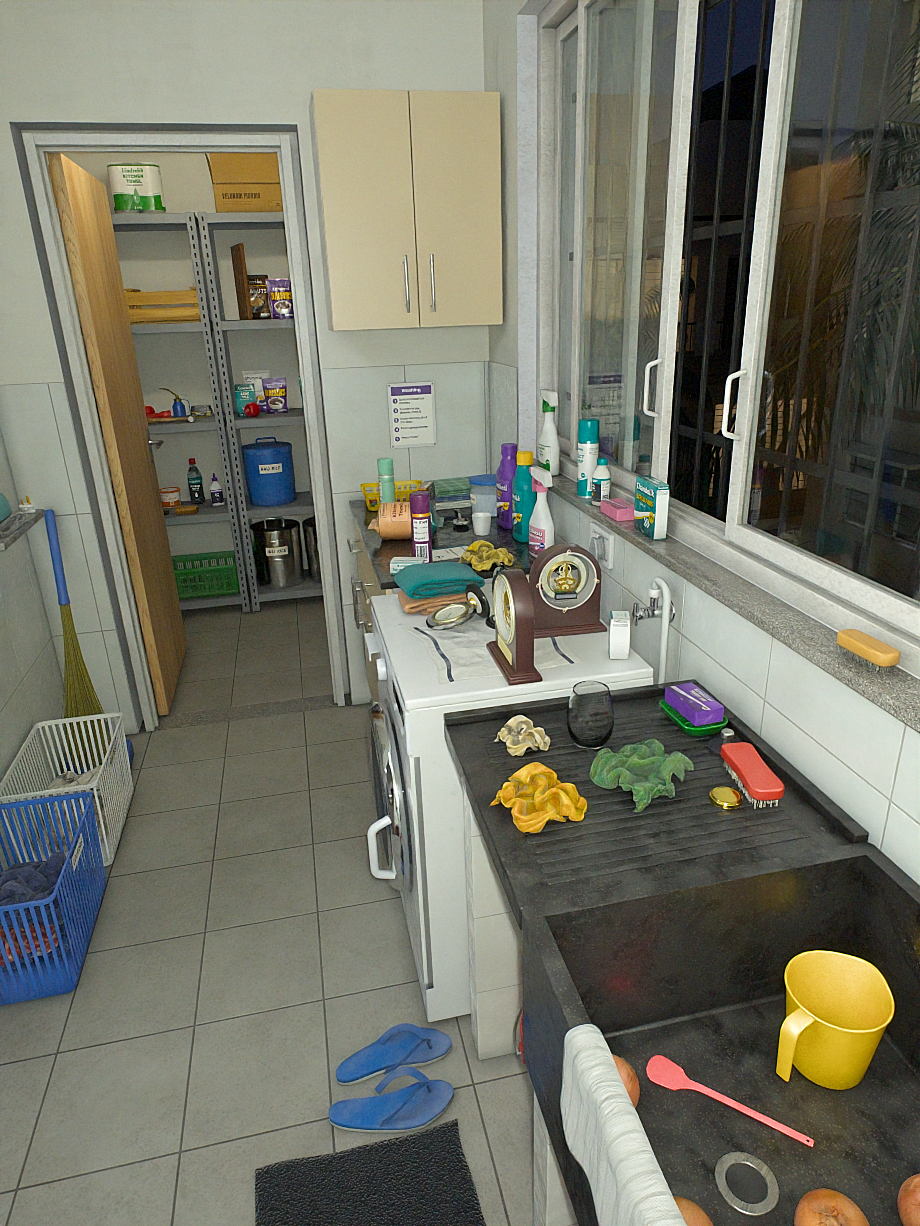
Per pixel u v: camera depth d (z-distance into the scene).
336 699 3.276
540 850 1.119
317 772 2.796
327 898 2.198
